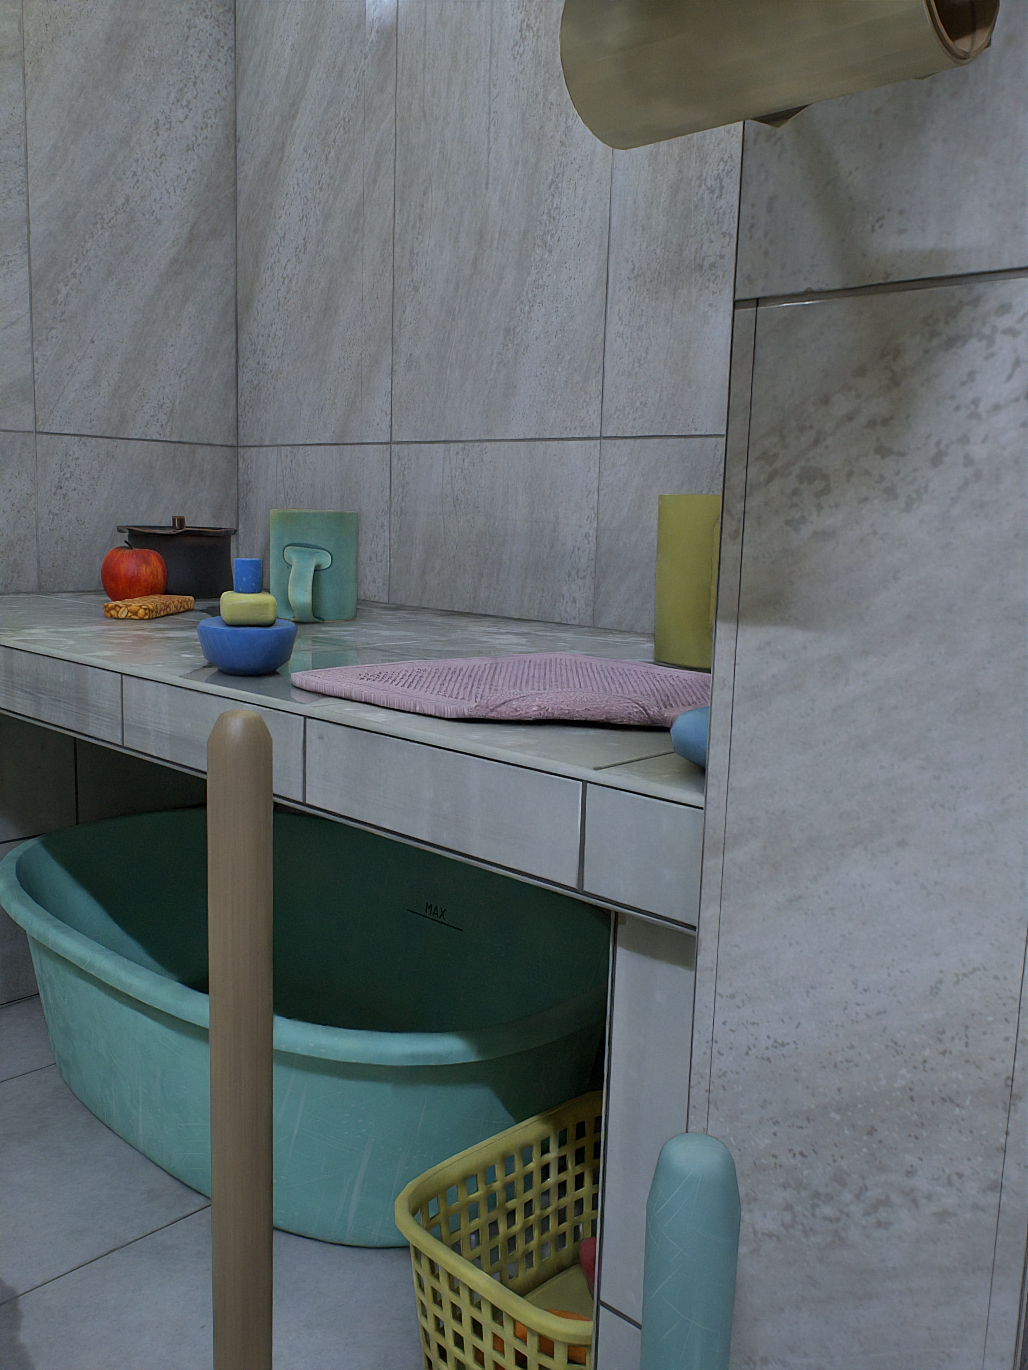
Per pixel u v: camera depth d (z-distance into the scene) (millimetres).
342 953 1336
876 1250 376
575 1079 933
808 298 364
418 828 587
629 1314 546
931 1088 358
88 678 810
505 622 1152
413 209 1258
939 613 343
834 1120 383
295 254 1402
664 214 1041
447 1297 695
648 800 486
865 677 361
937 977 354
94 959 937
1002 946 339
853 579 361
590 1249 840
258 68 1419
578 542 1143
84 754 1319
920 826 353
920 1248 366
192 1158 937
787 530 375
